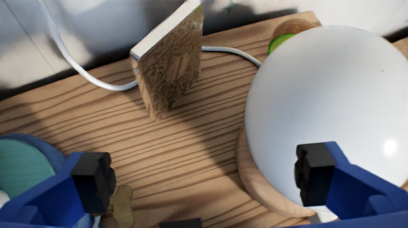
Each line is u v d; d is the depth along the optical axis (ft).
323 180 0.304
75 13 0.774
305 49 0.474
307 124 0.432
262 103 0.506
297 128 0.442
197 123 0.867
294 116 0.446
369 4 1.282
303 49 0.477
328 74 0.427
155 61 0.628
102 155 0.342
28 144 0.595
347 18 1.338
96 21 0.834
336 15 1.279
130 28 0.918
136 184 0.789
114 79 0.920
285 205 0.693
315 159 0.308
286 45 0.527
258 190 0.712
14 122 0.849
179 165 0.815
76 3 0.744
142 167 0.809
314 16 1.057
